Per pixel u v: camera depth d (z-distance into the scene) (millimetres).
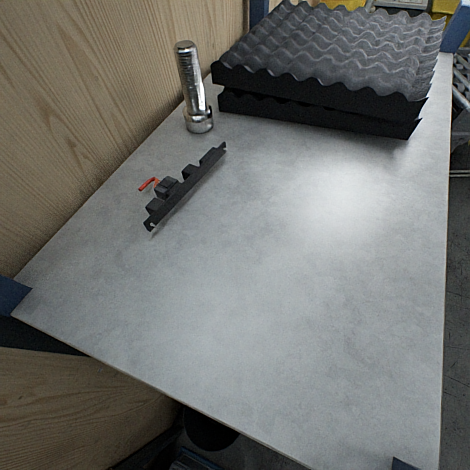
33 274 287
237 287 268
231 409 212
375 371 222
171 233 308
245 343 239
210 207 326
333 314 249
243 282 271
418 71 359
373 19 438
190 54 314
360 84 343
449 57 500
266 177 350
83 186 354
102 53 312
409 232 294
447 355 1671
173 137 405
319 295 260
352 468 189
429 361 224
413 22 443
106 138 361
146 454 987
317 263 279
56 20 256
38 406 422
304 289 264
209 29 492
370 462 191
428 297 253
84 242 307
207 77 501
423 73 357
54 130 292
